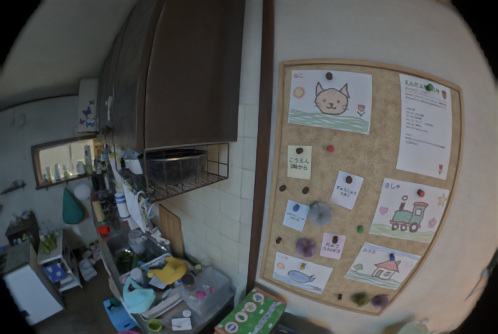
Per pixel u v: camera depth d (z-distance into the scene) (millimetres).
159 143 341
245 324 430
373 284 353
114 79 431
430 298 179
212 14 343
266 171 537
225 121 518
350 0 232
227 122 527
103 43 524
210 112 455
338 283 435
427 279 217
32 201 742
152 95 296
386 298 303
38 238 680
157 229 1176
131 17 335
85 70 748
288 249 538
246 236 662
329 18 302
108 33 453
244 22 465
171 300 643
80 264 1121
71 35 265
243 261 709
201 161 507
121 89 363
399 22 170
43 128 845
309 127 425
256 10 422
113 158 791
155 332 446
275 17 396
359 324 384
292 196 496
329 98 373
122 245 1176
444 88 149
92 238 1665
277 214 540
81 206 1524
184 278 640
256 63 484
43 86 510
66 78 684
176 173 450
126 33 355
